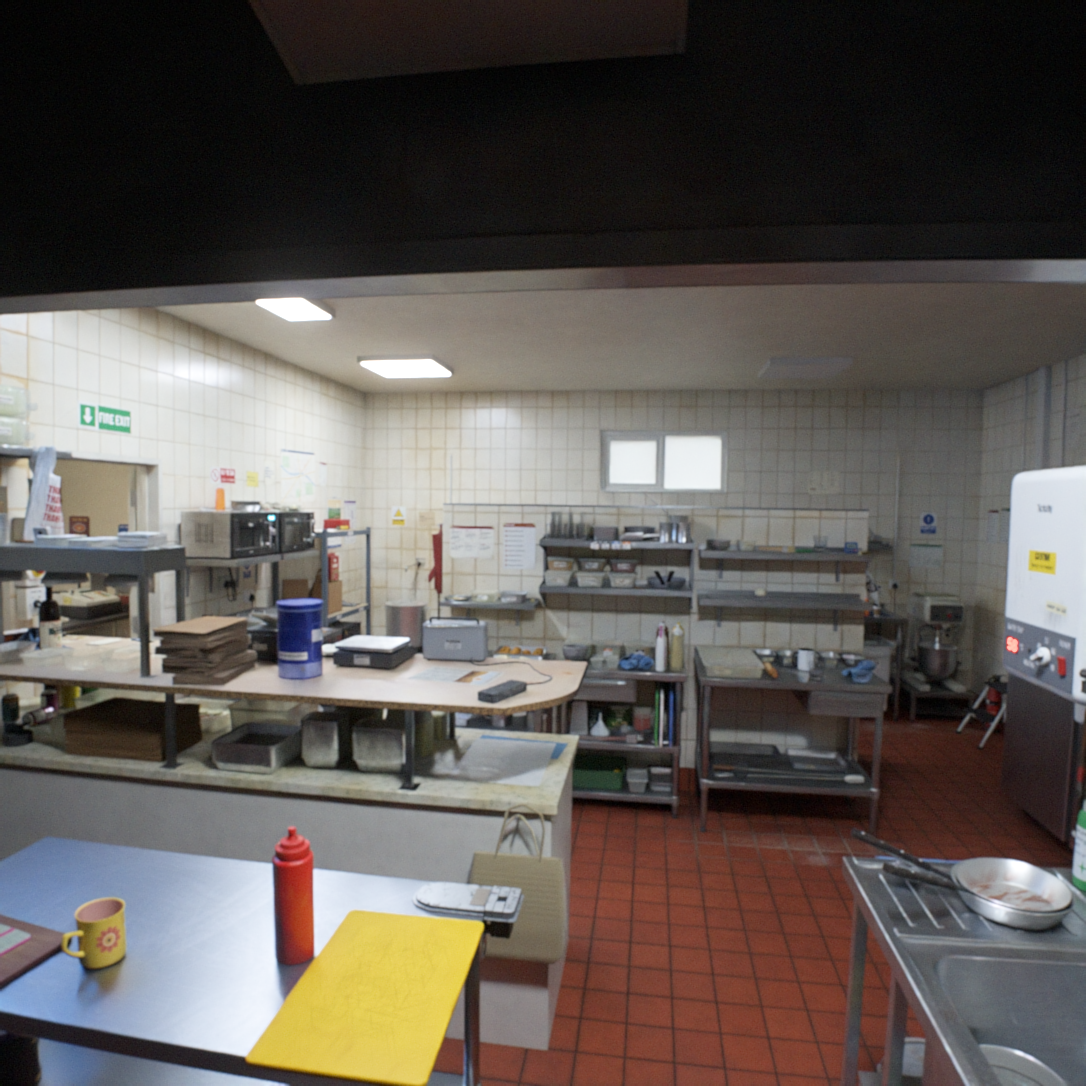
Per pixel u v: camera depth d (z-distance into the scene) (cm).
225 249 63.8
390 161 61.1
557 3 49.7
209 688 234.4
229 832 244.3
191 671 238.7
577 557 456.7
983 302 373.8
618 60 57.8
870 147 55.2
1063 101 52.9
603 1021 245.5
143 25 64.0
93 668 258.1
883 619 600.8
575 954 283.7
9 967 129.0
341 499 676.1
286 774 244.9
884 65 54.7
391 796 232.4
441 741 283.4
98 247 65.7
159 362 417.5
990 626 618.3
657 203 57.9
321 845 239.3
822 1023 243.8
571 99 58.5
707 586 445.4
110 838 251.9
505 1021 232.8
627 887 335.9
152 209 64.7
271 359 543.7
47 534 268.6
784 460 669.2
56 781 254.1
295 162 62.4
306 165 62.3
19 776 256.5
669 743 406.1
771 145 56.4
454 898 159.4
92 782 251.8
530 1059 227.0
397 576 731.8
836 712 378.9
